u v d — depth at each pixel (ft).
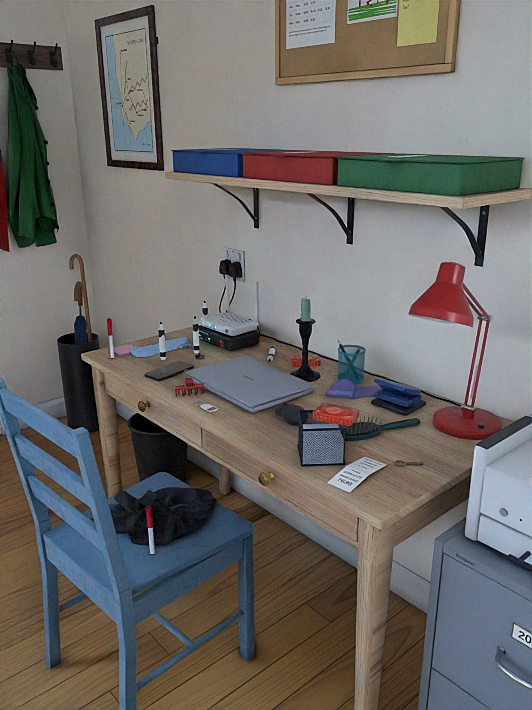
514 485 3.922
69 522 4.972
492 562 4.094
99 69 9.074
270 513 8.404
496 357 5.400
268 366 6.395
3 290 10.038
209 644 6.280
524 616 3.924
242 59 6.899
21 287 10.215
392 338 6.215
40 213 9.565
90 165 10.065
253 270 7.593
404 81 5.455
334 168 5.129
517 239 5.017
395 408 5.536
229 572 7.291
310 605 6.782
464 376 5.687
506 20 4.691
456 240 5.430
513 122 4.827
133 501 5.863
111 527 4.482
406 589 6.804
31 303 10.391
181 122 7.993
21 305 10.290
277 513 8.295
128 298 10.134
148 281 9.532
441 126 5.289
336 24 5.781
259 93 6.822
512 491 3.943
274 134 6.794
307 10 5.993
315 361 6.607
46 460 4.789
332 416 4.633
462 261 5.433
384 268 6.089
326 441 4.610
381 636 4.586
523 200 4.908
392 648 6.218
